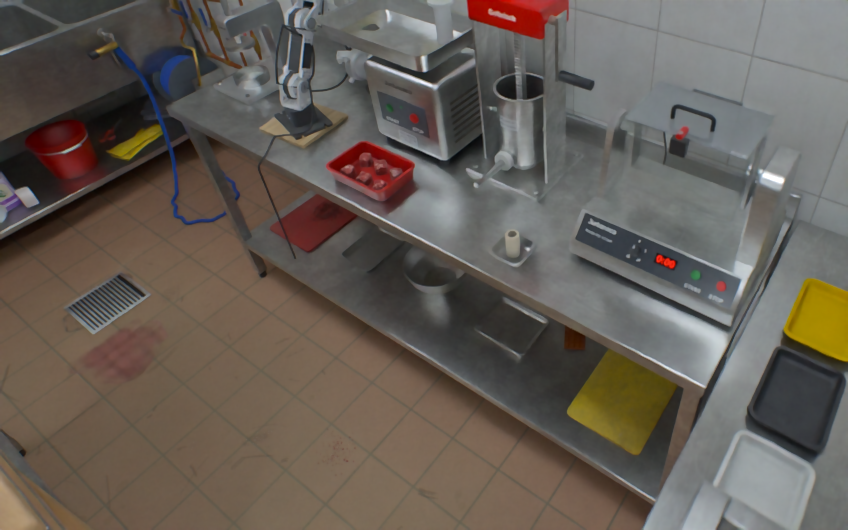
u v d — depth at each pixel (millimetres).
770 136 1551
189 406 2235
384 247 2503
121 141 3169
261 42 2706
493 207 1690
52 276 2730
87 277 2723
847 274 1486
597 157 1855
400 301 2292
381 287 2346
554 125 1654
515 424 2163
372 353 2397
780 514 1065
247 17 2060
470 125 1833
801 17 1344
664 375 1315
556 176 1770
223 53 2884
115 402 2252
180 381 2315
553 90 1578
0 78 2455
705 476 1121
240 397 2260
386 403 2233
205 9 2827
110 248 2859
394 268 2420
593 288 1464
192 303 2601
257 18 2091
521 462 2059
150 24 2856
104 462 2081
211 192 3157
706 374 1282
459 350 2124
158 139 3177
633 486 1763
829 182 1529
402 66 1719
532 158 1733
